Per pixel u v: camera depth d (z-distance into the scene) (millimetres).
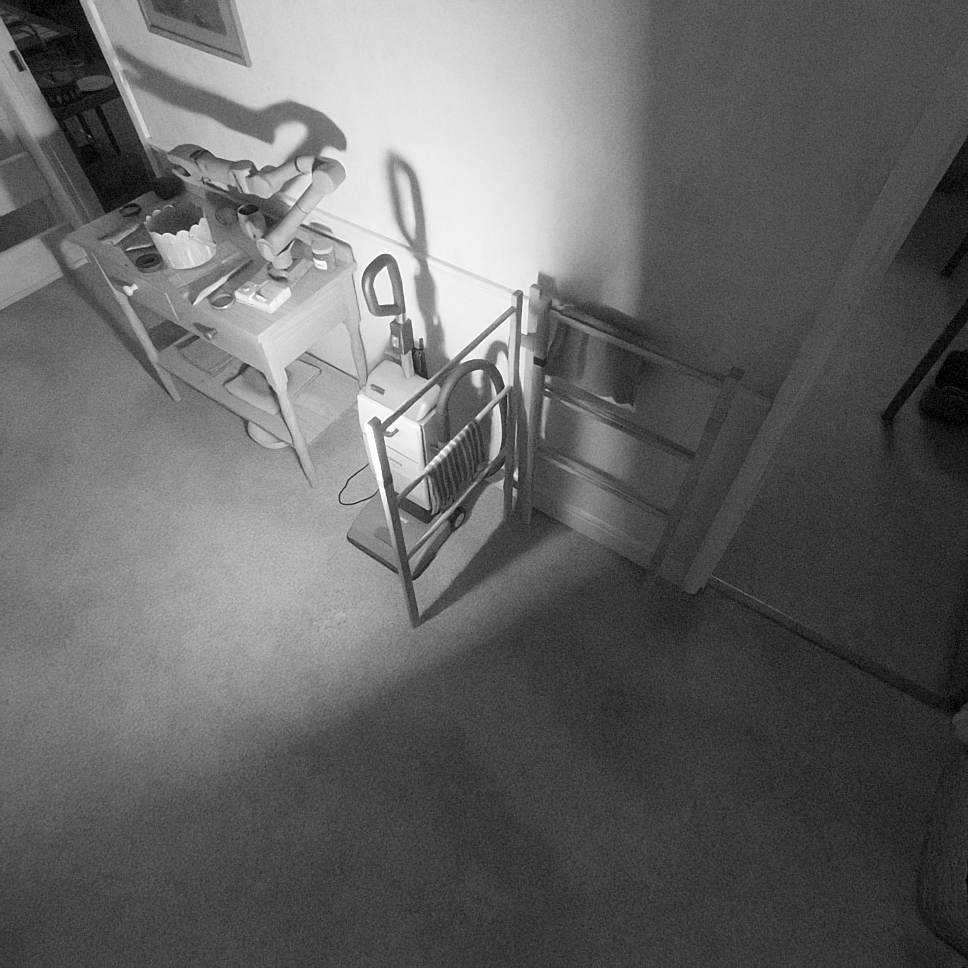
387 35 1472
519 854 1771
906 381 2594
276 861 1759
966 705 1989
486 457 2455
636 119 1276
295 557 2335
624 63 1219
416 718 1992
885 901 1714
